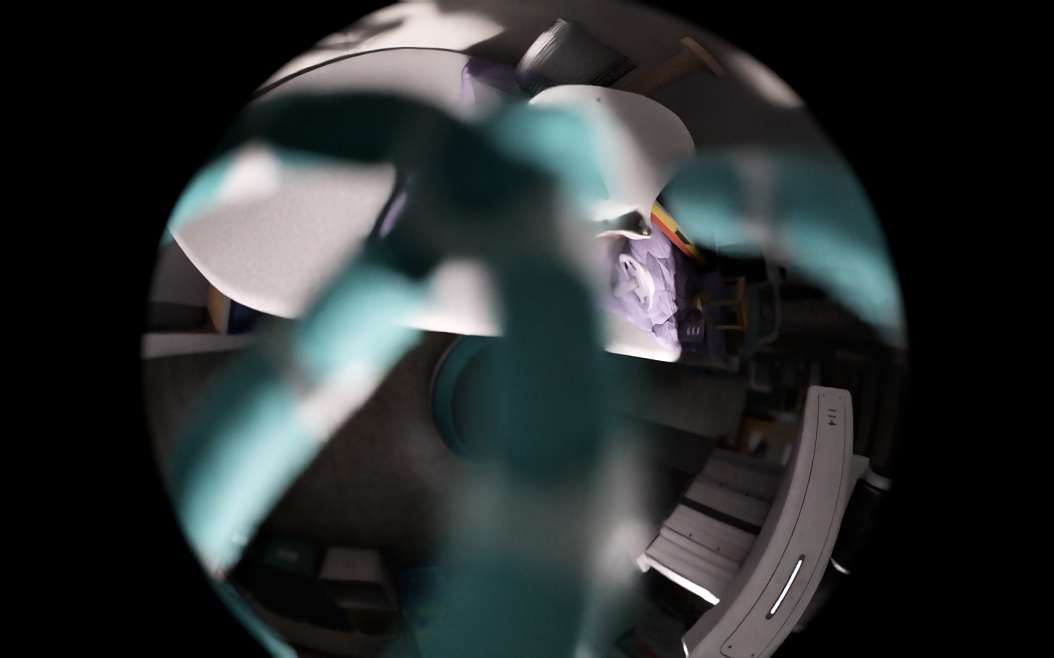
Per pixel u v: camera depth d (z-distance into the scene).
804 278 0.408
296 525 0.641
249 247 0.067
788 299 0.623
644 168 0.141
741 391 3.602
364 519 0.844
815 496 0.065
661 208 0.199
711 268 0.268
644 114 0.094
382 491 0.894
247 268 0.070
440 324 0.146
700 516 0.276
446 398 0.777
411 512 0.962
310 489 0.712
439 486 1.027
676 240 0.247
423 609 0.974
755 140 0.121
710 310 0.335
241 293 0.071
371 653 0.660
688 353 0.294
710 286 0.335
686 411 2.123
